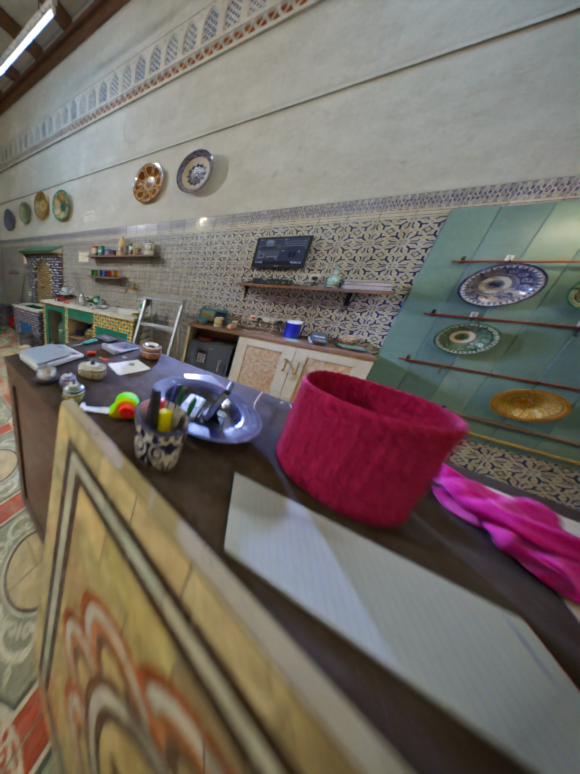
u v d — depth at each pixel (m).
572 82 0.979
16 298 4.710
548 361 1.139
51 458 0.675
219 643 0.191
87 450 0.375
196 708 0.211
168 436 0.368
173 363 0.907
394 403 0.379
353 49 1.325
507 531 0.309
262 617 0.182
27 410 0.792
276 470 0.420
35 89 3.048
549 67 1.001
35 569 0.925
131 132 2.312
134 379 0.753
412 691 0.197
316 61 1.425
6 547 0.993
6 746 0.581
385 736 0.177
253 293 1.922
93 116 2.537
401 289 1.402
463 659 0.212
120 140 2.410
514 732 0.178
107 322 2.474
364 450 0.311
